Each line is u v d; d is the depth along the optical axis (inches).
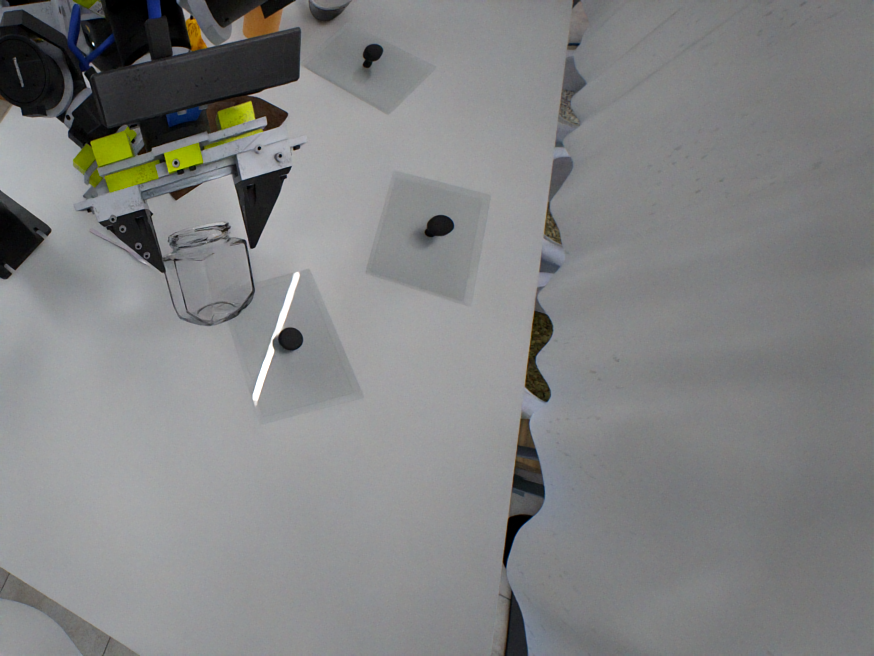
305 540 16.21
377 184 21.95
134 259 21.86
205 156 9.80
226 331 19.80
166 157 9.46
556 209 19.94
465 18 25.76
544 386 26.18
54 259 22.41
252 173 9.93
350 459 17.11
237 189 11.11
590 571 12.48
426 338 18.63
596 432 14.02
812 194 10.79
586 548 13.08
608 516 13.34
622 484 13.10
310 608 15.38
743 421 10.56
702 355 11.88
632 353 13.81
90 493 17.73
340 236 21.03
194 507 17.08
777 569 9.36
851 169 10.33
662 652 10.12
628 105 18.28
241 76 7.13
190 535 16.71
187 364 19.40
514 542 15.39
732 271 12.02
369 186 21.95
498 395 17.41
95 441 18.53
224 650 15.19
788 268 10.92
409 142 22.73
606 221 17.45
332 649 14.85
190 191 23.11
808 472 9.11
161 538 16.79
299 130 23.89
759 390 10.78
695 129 14.42
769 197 11.85
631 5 20.51
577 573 12.79
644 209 15.91
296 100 24.77
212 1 7.98
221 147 9.72
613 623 11.32
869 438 8.44
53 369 20.04
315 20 27.18
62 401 19.39
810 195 10.82
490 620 14.67
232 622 15.48
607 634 11.40
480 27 25.34
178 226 22.33
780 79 12.37
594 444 14.05
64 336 20.63
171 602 15.93
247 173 9.93
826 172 10.89
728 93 13.94
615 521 13.08
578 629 12.30
